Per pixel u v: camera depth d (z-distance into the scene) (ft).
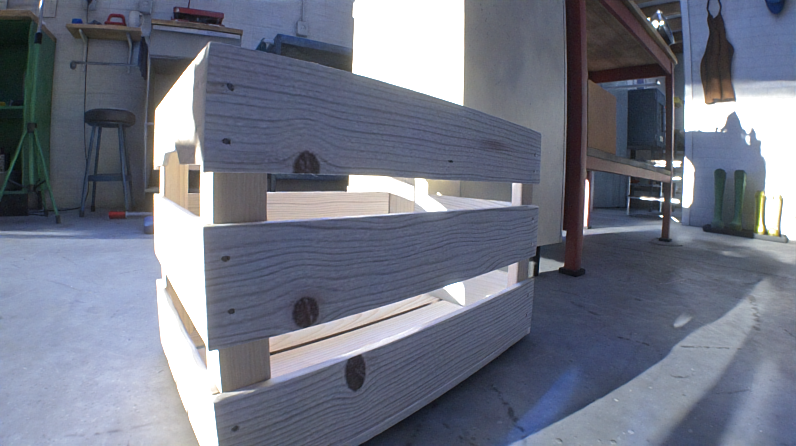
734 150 6.935
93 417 0.908
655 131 12.403
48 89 5.121
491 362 1.630
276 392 0.810
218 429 0.702
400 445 1.075
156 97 6.690
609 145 3.633
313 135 0.851
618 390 1.320
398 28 2.913
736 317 1.921
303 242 0.849
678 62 18.422
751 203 6.582
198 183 7.033
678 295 2.503
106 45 5.947
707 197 7.603
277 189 8.515
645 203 16.931
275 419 0.809
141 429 0.936
